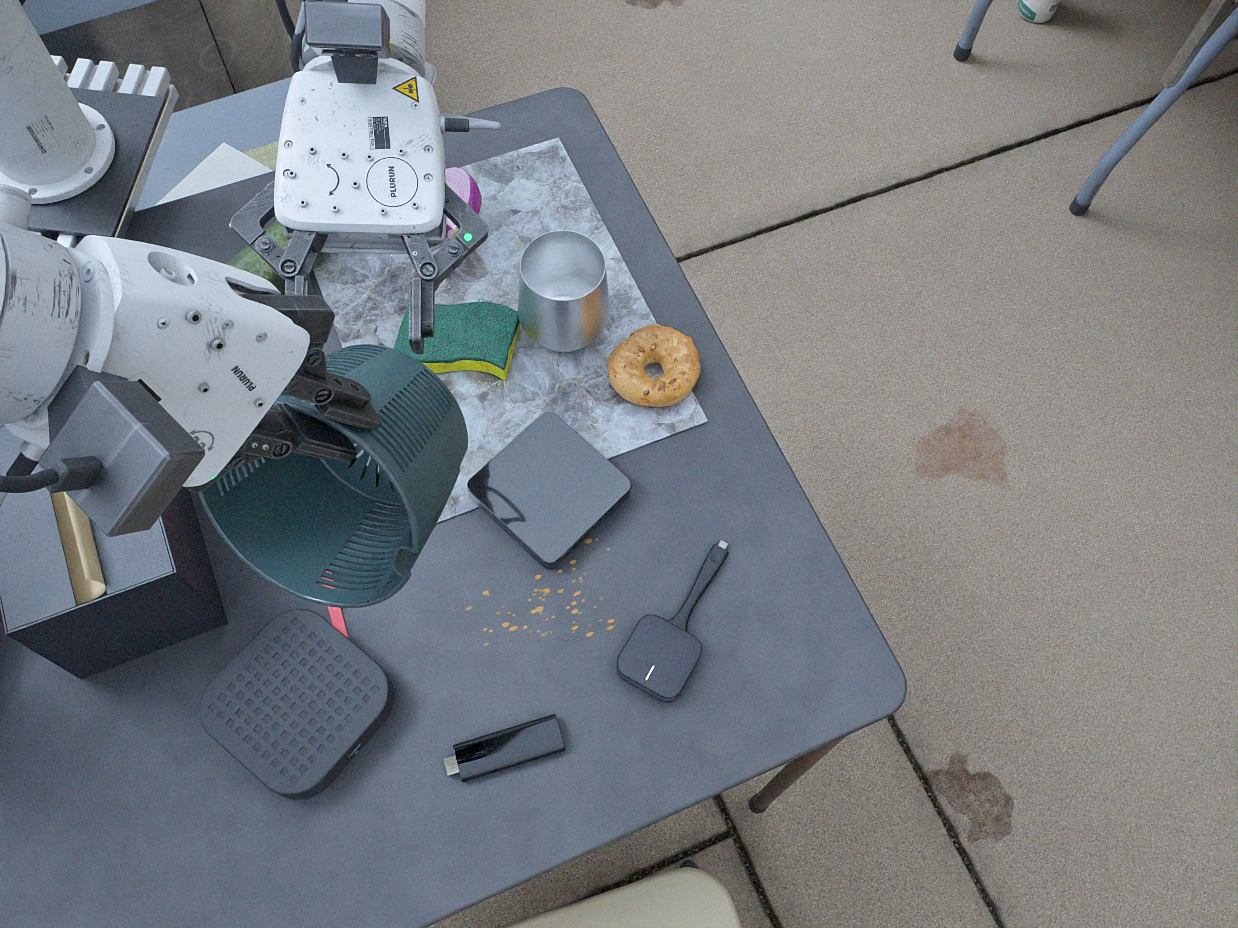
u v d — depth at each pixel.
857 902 1.499
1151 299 1.966
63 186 1.032
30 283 0.387
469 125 0.672
